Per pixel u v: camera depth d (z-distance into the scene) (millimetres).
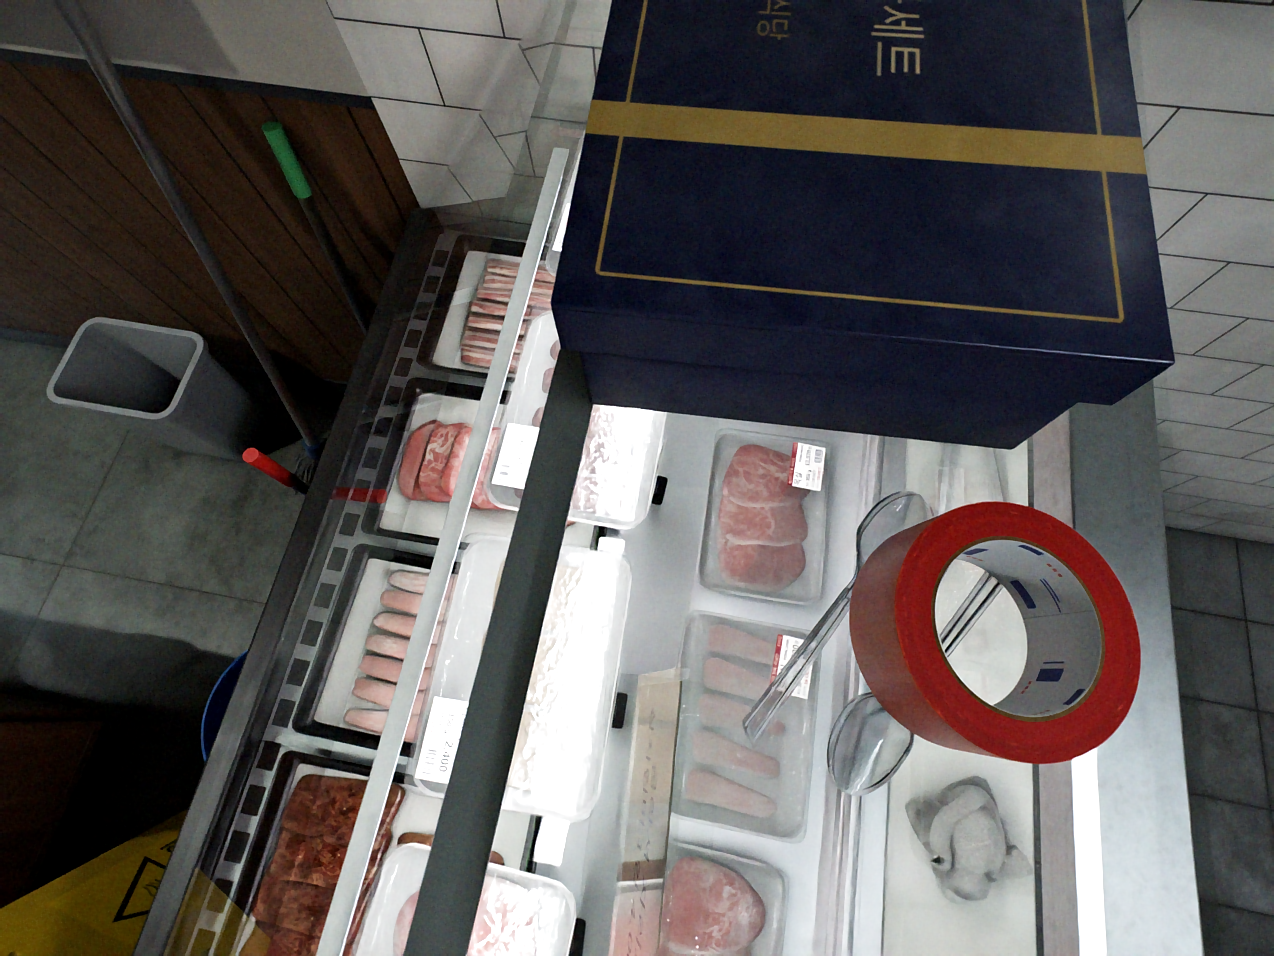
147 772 1518
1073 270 290
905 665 287
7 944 958
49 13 826
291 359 1685
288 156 945
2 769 1263
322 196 1052
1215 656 1529
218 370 1557
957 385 312
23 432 1823
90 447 1802
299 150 964
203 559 1685
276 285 1345
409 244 976
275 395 1838
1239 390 1077
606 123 327
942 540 304
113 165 1082
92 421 1828
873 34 342
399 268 962
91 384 1537
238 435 1675
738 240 301
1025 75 329
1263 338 956
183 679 1586
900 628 290
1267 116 663
